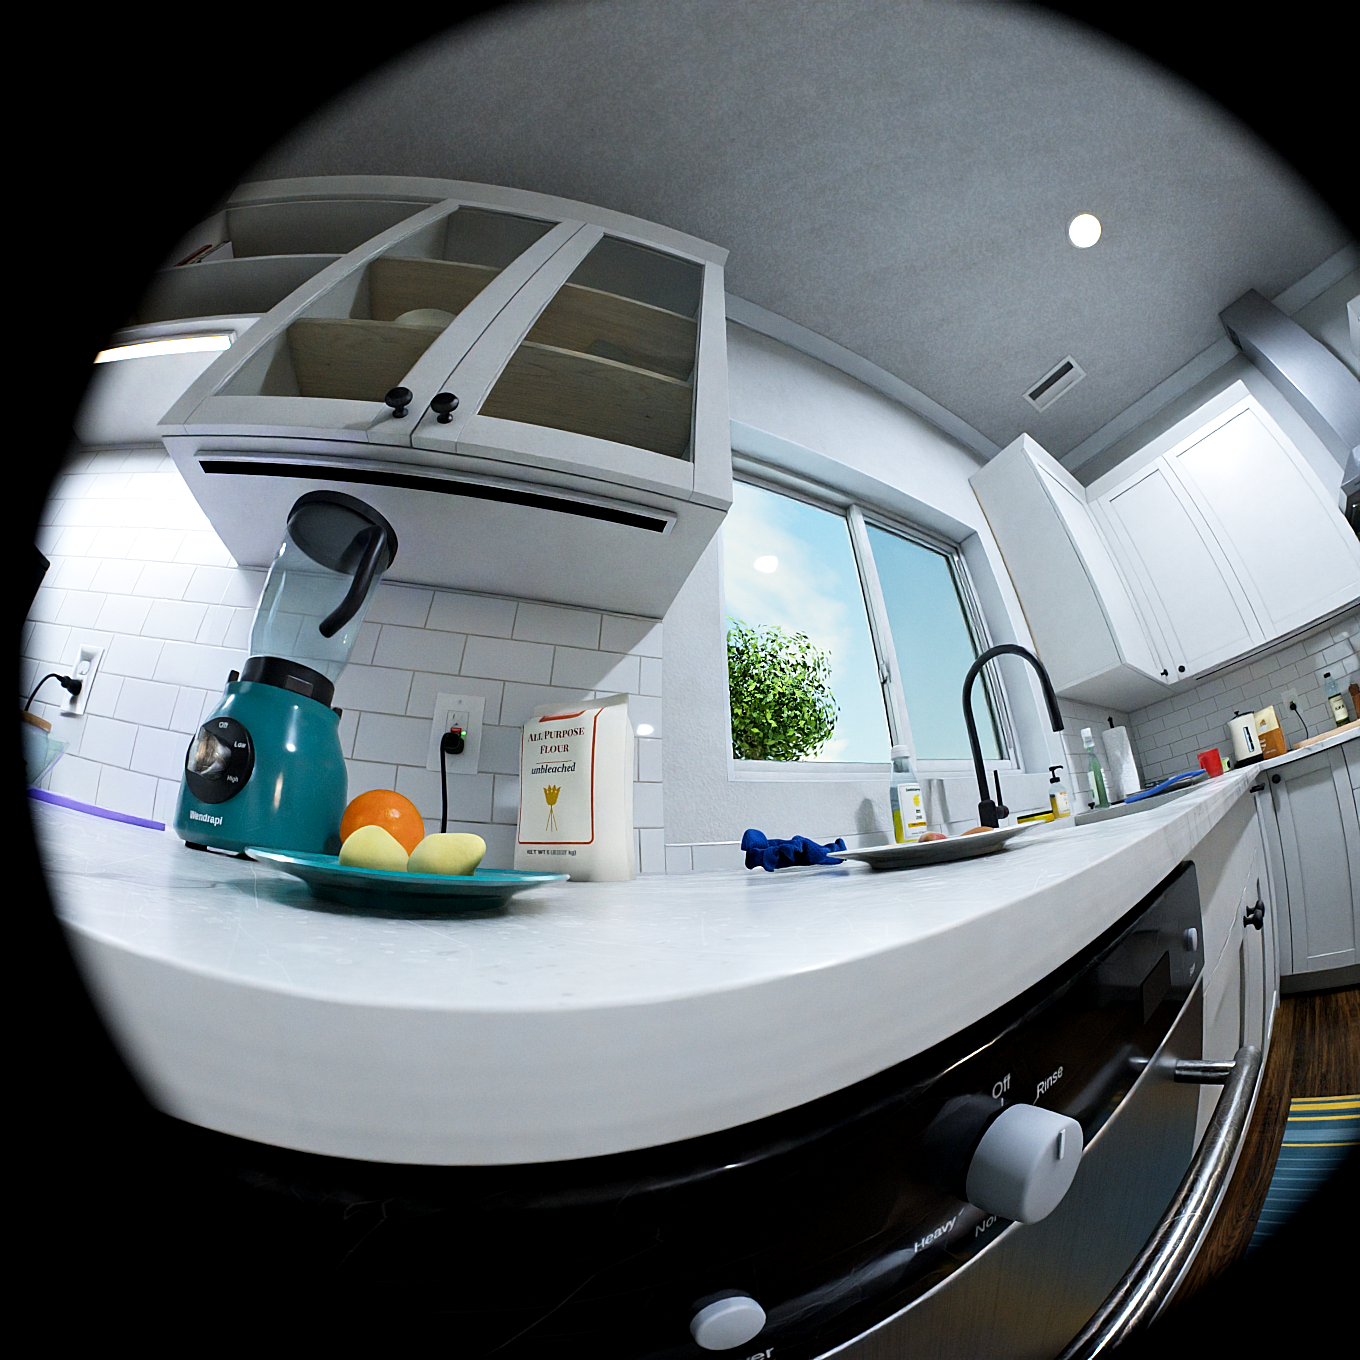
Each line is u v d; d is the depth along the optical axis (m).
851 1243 0.059
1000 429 2.130
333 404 0.316
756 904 0.192
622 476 0.490
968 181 0.909
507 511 0.507
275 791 0.220
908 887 0.192
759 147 0.840
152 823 0.209
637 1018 0.059
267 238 0.355
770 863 0.548
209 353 0.262
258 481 0.320
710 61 0.516
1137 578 1.705
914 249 1.222
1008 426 2.104
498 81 0.415
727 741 0.800
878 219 1.111
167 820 0.270
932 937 0.092
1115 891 0.144
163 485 0.329
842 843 0.603
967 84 0.536
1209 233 0.752
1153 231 0.870
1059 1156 0.071
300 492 0.367
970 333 1.583
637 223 0.801
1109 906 0.138
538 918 0.147
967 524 1.679
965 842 0.302
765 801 0.793
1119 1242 0.089
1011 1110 0.092
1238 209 0.569
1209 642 1.392
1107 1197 0.099
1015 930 0.106
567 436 0.465
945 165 0.863
